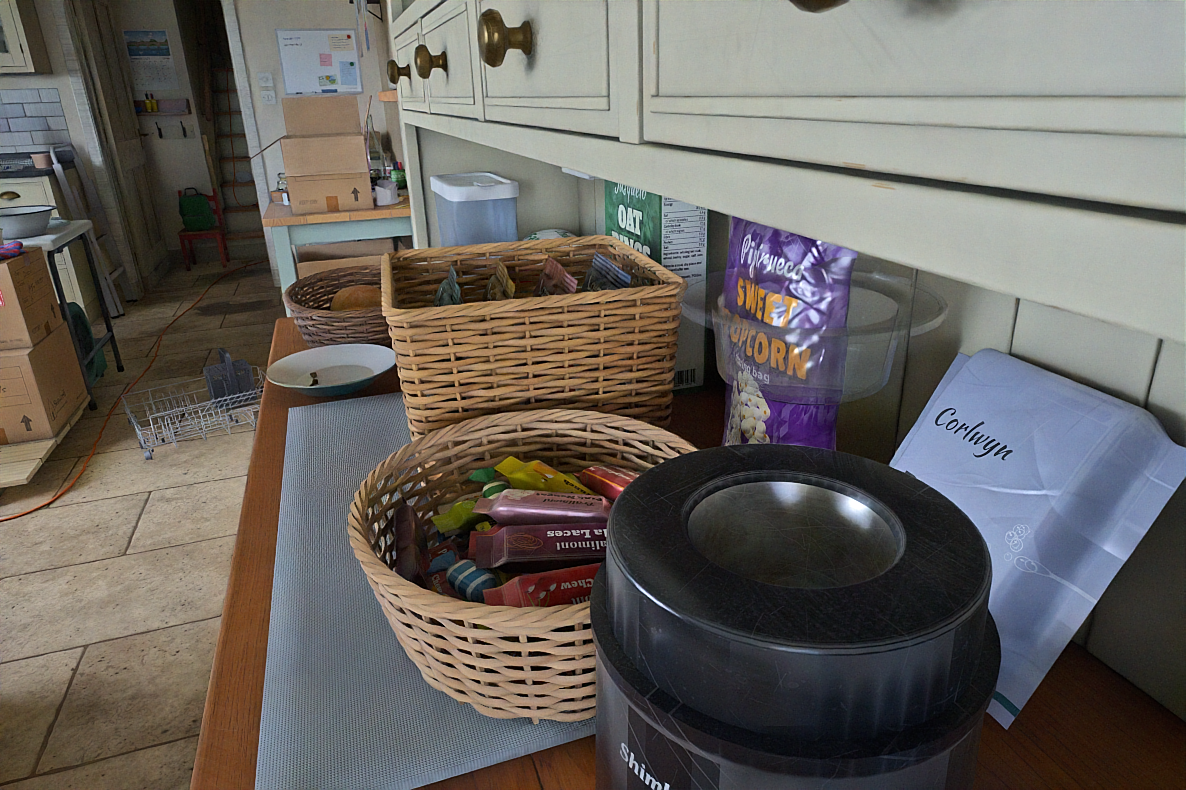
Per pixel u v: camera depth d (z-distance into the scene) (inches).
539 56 16.72
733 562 12.11
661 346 25.33
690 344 34.22
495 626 14.62
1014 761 15.73
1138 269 4.74
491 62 17.04
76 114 181.67
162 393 123.42
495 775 15.77
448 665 16.33
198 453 111.62
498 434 23.35
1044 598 16.06
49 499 99.77
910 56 6.36
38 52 170.00
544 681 16.34
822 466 11.96
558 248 32.71
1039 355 18.68
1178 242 4.49
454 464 22.53
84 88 180.19
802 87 7.84
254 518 25.70
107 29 202.84
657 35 10.86
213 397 123.75
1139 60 4.60
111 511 96.38
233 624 20.53
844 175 7.40
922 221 6.44
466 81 25.20
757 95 8.67
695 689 8.92
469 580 16.84
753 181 8.92
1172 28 4.40
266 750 16.11
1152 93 4.56
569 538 17.64
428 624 15.38
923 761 8.63
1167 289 4.59
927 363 22.40
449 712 16.97
